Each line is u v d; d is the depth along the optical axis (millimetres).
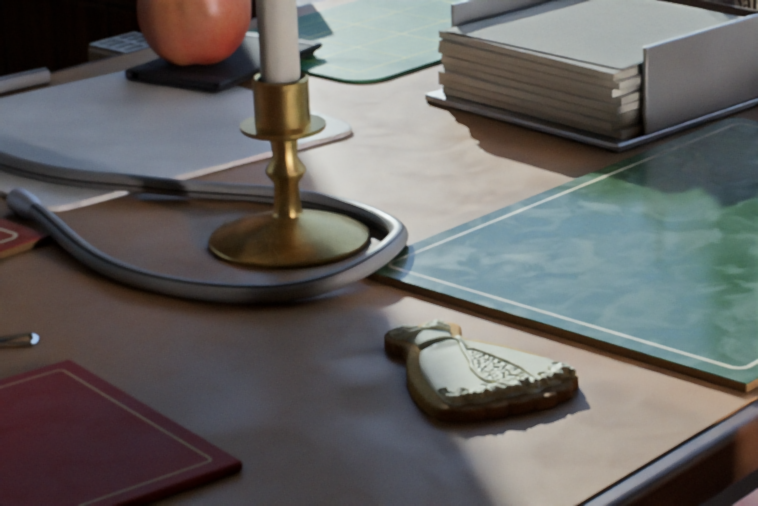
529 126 1424
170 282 1135
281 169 1198
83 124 1429
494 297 1125
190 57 1511
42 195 1290
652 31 1465
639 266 1167
